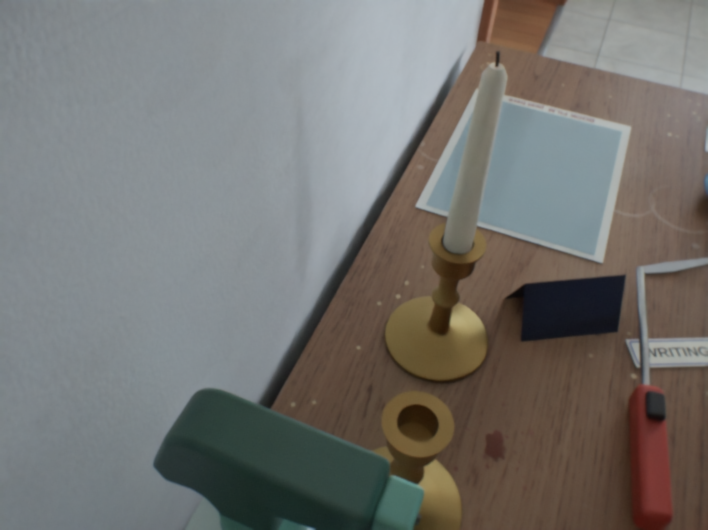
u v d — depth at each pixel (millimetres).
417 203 680
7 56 197
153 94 271
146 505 392
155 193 296
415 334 553
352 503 205
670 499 452
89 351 286
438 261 480
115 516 358
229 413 222
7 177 212
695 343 570
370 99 566
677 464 495
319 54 426
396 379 538
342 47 462
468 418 516
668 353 562
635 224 671
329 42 436
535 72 859
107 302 287
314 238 539
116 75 246
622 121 792
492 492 476
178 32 274
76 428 295
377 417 514
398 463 413
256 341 485
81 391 290
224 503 241
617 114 801
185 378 388
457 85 833
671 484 485
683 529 463
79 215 251
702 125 791
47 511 294
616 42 2553
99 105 242
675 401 532
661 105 817
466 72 854
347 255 660
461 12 818
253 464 211
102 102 243
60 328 262
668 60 2475
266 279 464
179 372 378
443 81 848
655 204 693
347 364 546
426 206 677
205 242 357
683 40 2581
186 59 286
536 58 883
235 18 314
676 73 2415
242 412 223
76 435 297
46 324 253
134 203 283
